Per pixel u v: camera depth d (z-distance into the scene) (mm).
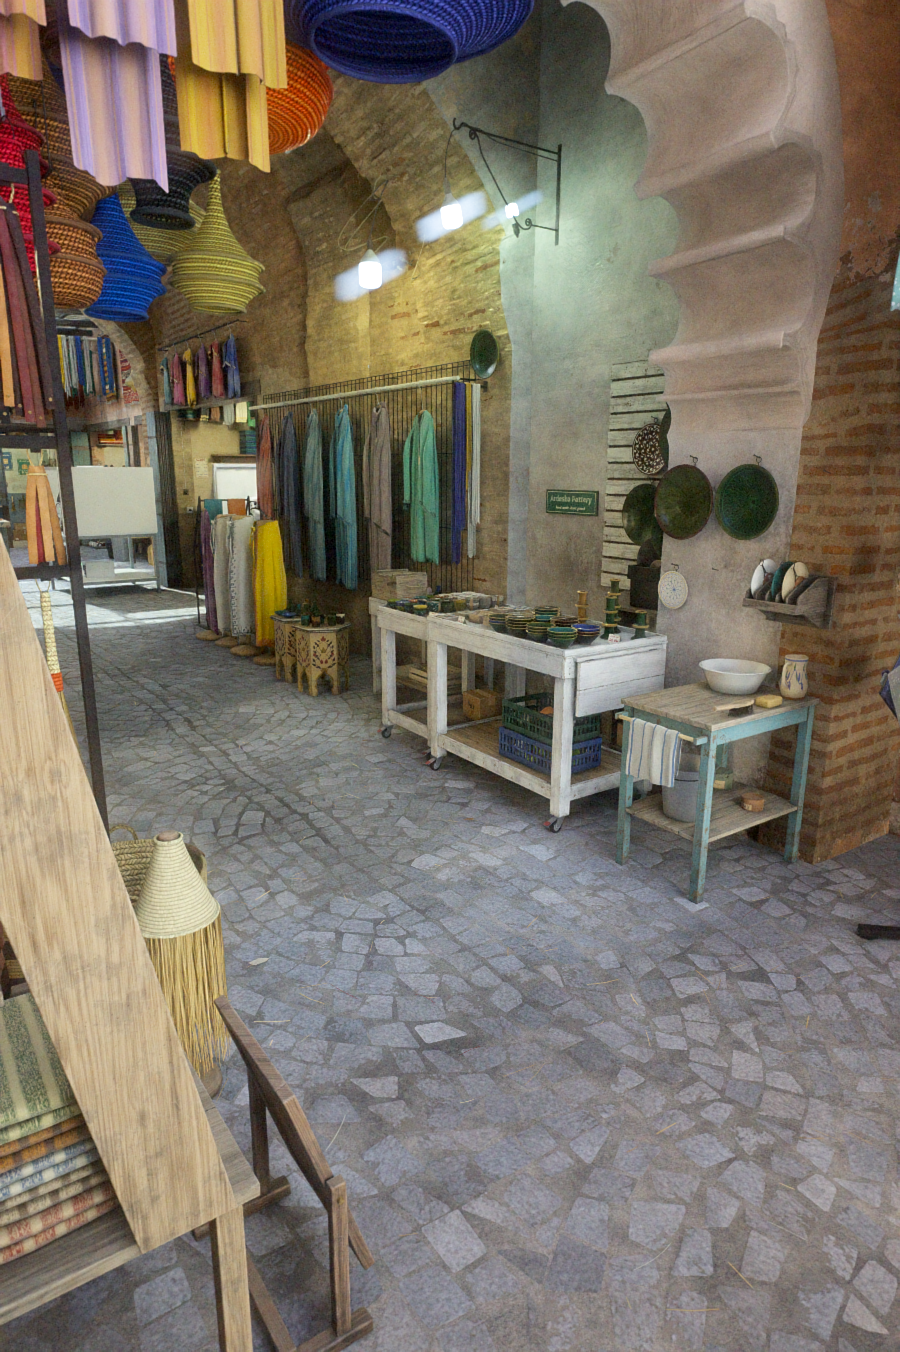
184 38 829
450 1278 1721
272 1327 1570
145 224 2292
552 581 5469
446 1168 1993
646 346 4577
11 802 880
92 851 939
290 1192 1915
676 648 3976
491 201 4965
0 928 1522
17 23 759
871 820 3751
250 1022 2515
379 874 3440
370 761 4779
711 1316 1649
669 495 3842
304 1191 1927
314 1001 2617
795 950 2907
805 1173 1983
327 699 6058
